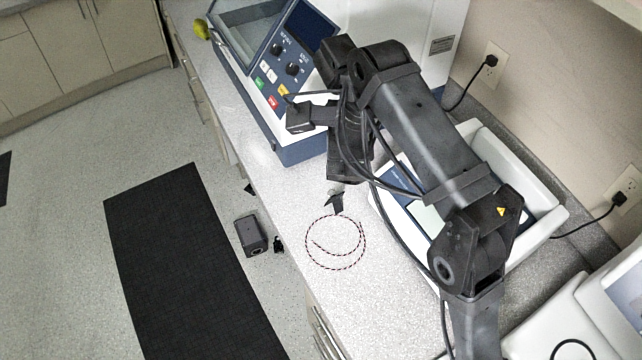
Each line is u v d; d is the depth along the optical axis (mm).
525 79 769
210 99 1062
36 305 1476
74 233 1752
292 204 842
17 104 2066
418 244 694
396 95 389
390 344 652
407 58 414
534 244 621
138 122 2282
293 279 1667
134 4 2114
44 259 1638
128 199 1893
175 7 1451
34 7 1731
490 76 857
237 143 954
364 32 685
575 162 722
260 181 880
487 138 783
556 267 746
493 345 440
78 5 1890
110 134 2213
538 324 595
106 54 2253
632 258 389
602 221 696
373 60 409
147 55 2445
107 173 2014
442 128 383
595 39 566
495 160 783
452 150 371
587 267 742
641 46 490
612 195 648
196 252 1720
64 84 2203
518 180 738
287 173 897
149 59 2478
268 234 1809
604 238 685
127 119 2301
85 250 1695
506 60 792
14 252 1643
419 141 373
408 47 780
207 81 1115
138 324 1479
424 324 676
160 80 2559
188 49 1233
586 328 582
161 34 2390
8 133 2210
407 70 402
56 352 1349
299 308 1582
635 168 578
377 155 939
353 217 825
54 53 2006
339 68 504
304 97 736
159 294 1575
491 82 865
